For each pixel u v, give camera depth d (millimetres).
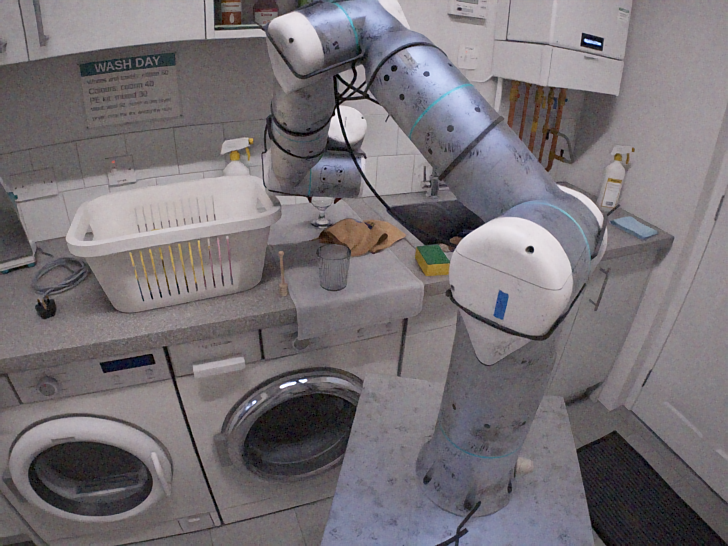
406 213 1522
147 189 1014
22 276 1013
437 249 1119
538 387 458
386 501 582
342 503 578
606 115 1609
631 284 1496
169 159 1247
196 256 875
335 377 1122
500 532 535
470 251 399
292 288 1006
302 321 955
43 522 1049
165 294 901
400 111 496
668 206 1421
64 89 1032
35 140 1064
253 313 915
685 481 1457
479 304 414
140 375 931
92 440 918
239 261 928
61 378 856
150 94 1136
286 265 1100
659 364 1648
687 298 1485
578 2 1140
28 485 914
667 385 1613
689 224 1346
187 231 811
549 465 631
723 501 1350
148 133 1184
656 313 1544
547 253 356
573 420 1795
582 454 1617
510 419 475
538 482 605
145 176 1243
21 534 1149
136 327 854
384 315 1035
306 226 1315
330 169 871
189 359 959
